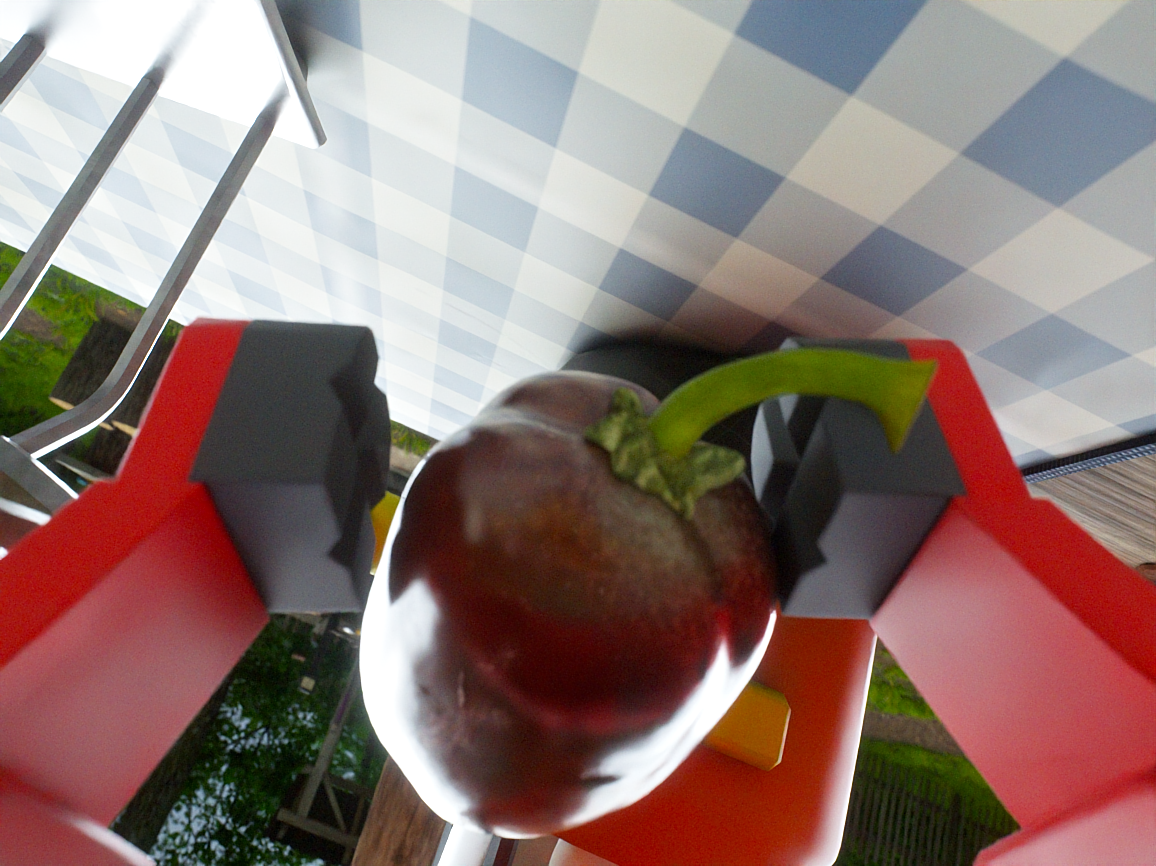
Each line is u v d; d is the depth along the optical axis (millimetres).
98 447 4181
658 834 127
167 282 114
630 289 150
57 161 200
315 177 158
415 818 1155
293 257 198
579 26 99
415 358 233
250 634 62
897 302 124
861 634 151
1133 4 73
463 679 56
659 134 111
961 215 103
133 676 51
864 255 117
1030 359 125
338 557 59
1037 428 142
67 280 3320
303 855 30502
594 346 179
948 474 55
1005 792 58
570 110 113
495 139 125
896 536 57
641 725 56
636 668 53
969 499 53
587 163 122
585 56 103
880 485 54
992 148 92
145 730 54
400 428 3419
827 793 138
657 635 54
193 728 9129
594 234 138
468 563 54
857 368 51
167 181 186
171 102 153
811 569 61
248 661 17950
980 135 91
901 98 91
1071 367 123
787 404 65
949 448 56
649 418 60
